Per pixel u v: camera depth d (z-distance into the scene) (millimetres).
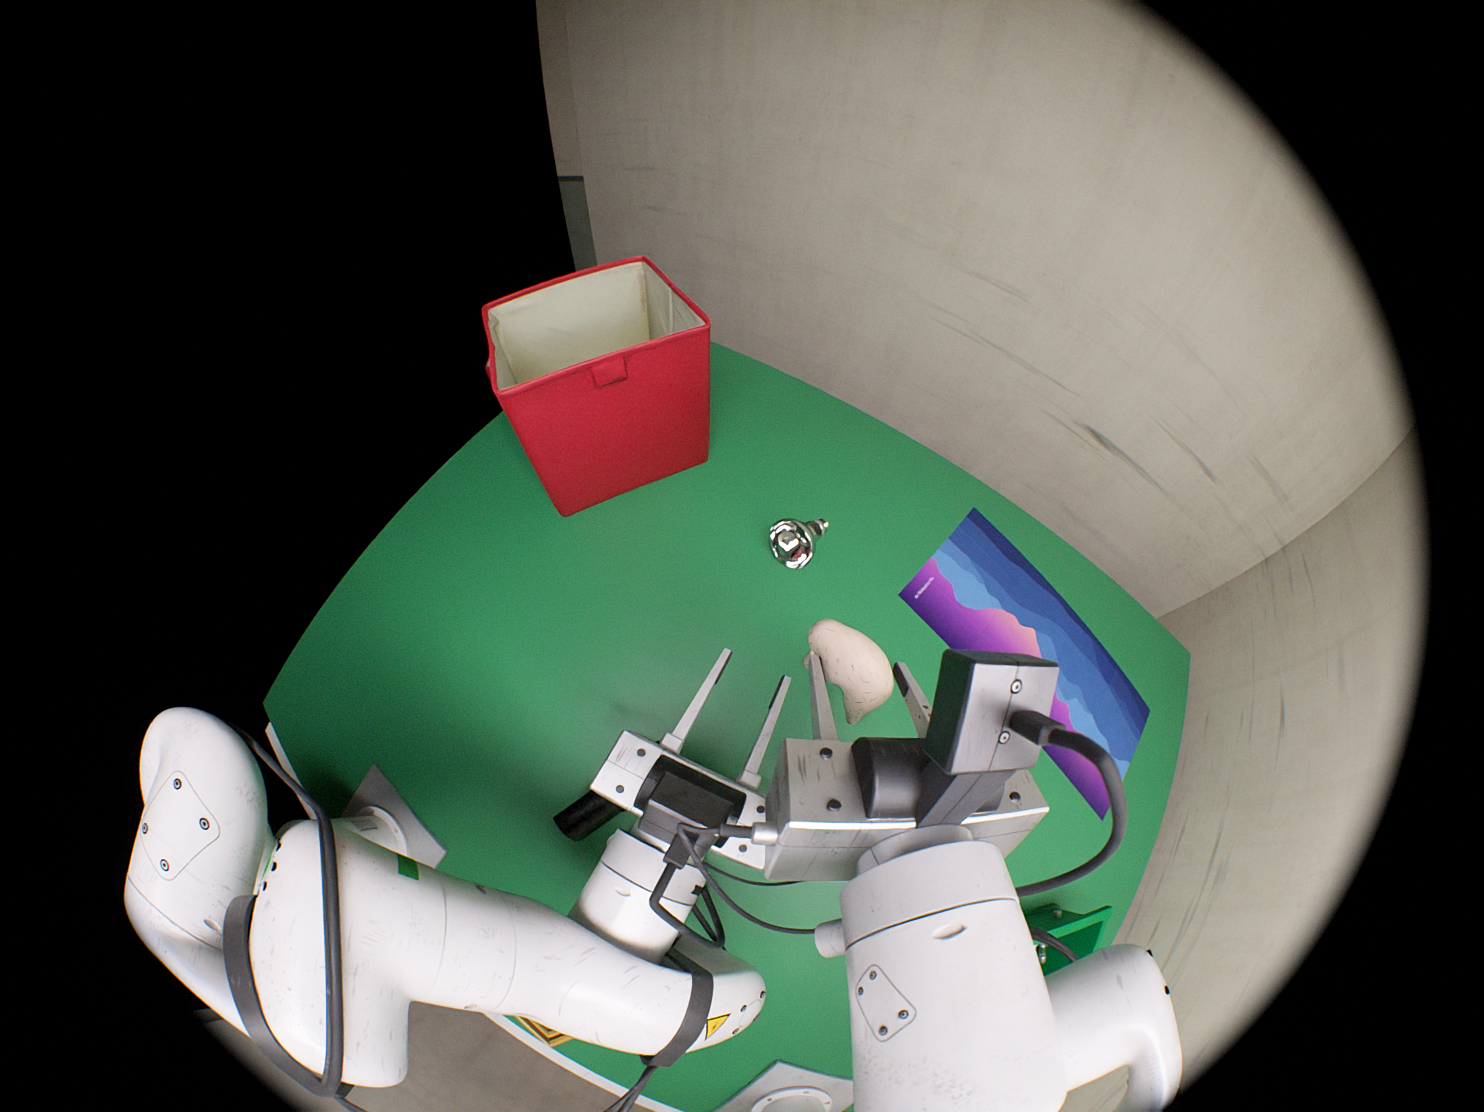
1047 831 449
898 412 957
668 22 327
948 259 581
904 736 527
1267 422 288
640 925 192
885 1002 77
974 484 731
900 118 391
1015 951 74
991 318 623
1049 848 435
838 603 613
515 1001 112
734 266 863
